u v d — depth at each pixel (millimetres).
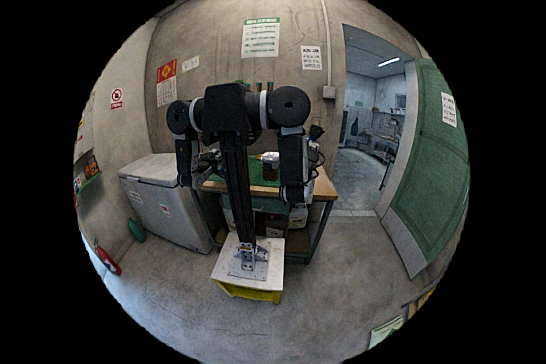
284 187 343
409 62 512
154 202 770
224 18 565
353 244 1119
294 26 597
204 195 981
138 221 983
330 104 874
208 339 346
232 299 698
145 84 874
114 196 734
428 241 503
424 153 685
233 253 639
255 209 680
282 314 609
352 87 4073
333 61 707
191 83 893
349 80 3960
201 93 937
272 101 259
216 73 848
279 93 254
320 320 532
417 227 699
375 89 3858
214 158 472
